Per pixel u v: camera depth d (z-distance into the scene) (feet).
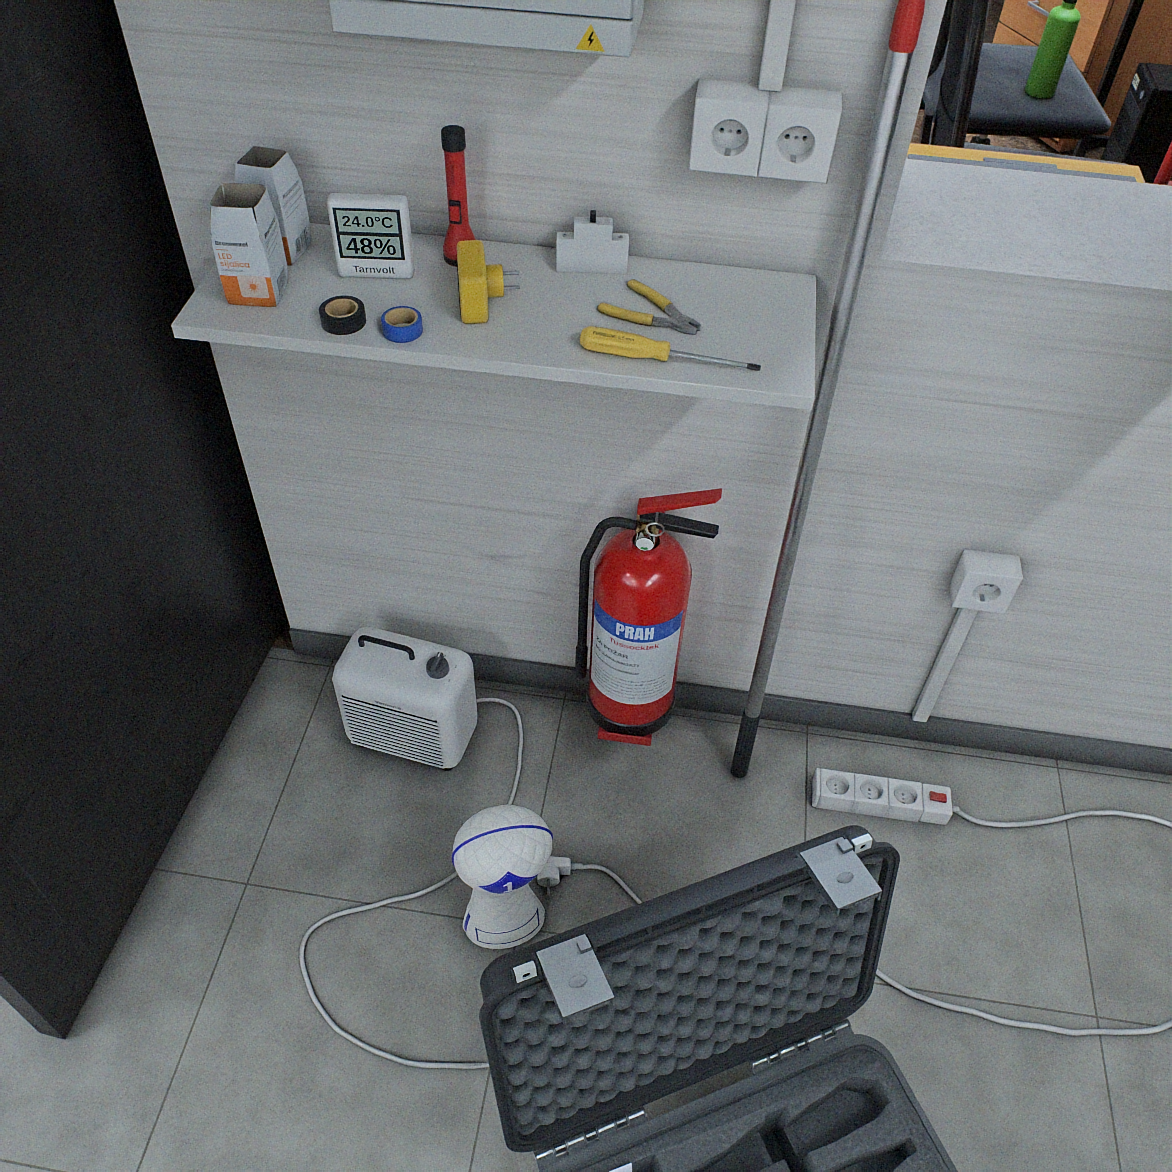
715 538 5.452
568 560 5.745
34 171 3.851
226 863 5.794
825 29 3.583
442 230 4.376
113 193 4.327
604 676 5.602
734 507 5.273
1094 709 5.996
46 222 3.965
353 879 5.752
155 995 5.316
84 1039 5.166
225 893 5.681
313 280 4.159
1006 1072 5.164
